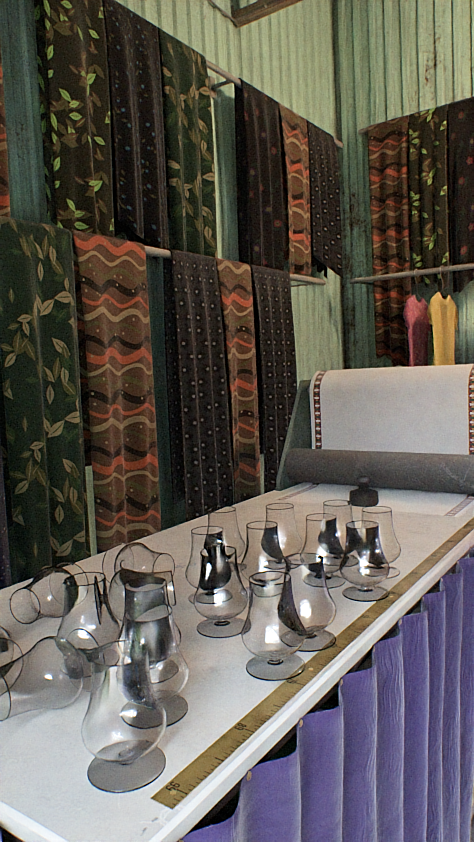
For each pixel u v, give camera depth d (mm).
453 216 2591
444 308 2523
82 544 1387
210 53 2164
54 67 1475
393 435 1646
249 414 1940
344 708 707
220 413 1829
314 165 2522
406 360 2775
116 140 1640
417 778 892
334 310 2975
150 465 1579
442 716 971
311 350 2766
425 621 876
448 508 1427
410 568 1032
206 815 543
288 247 2478
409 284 2723
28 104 1549
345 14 2893
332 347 2944
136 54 1696
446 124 2603
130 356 1522
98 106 1583
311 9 2758
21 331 1261
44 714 641
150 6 1914
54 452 1344
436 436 1582
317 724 635
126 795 512
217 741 578
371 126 2756
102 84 1586
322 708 1443
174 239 1836
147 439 1560
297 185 2412
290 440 1765
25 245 1277
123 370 1519
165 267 1686
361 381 1695
